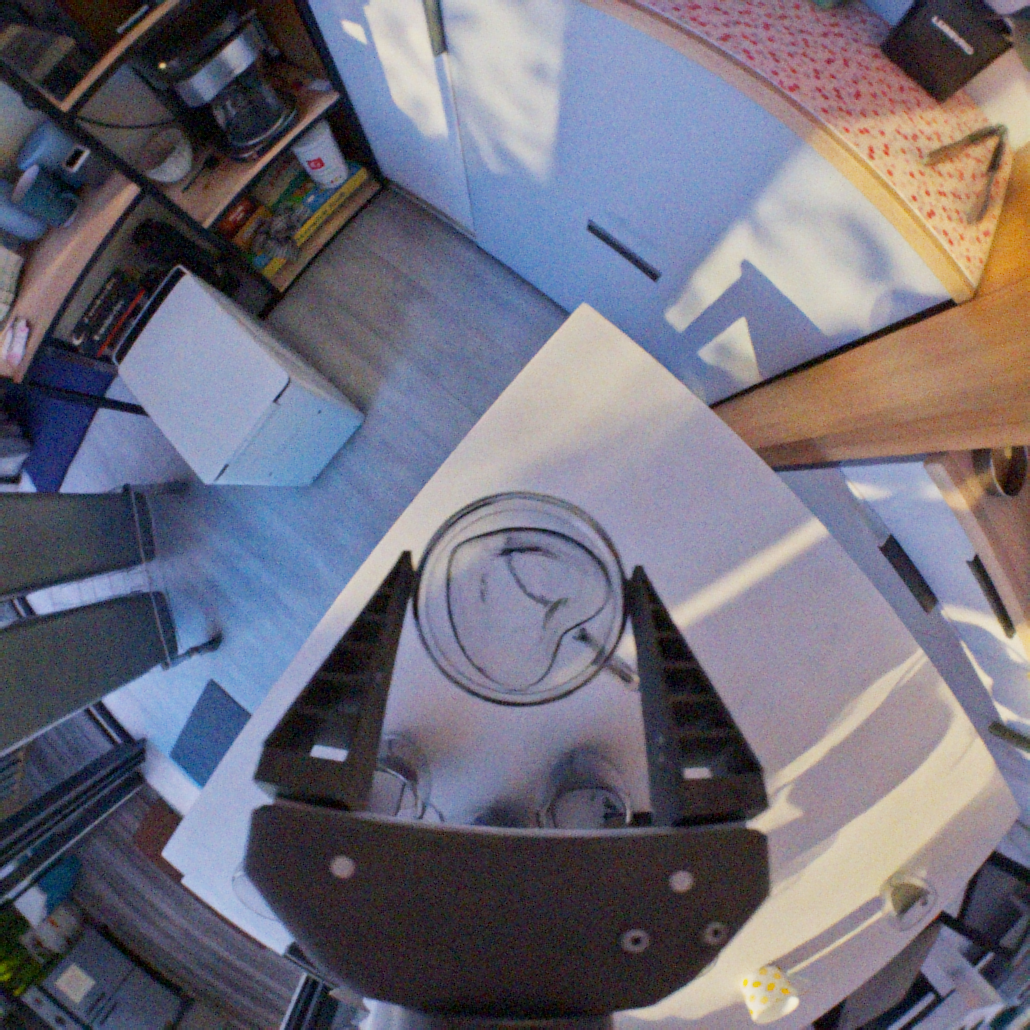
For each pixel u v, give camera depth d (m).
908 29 0.214
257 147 0.710
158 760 1.283
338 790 0.118
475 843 0.104
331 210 1.090
